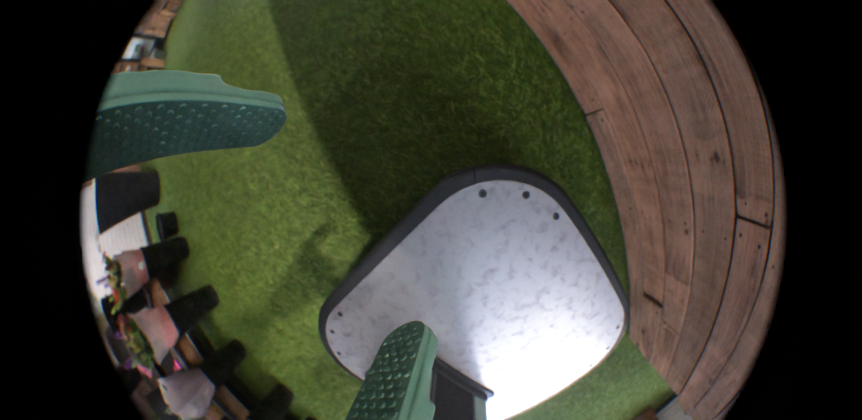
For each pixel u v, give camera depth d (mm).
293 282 582
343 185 494
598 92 313
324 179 504
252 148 502
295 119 482
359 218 508
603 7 152
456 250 244
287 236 544
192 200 572
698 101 98
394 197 502
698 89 88
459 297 255
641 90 201
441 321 265
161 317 290
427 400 55
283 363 681
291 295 595
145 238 668
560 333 257
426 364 68
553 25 295
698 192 161
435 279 253
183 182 559
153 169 593
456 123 457
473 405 246
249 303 622
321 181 504
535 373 276
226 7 360
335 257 536
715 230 132
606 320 248
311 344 625
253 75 455
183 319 402
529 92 416
